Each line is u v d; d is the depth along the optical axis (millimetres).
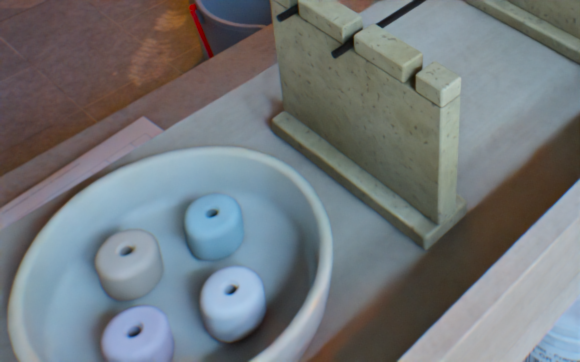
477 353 268
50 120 1959
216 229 301
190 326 290
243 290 282
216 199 311
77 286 301
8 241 323
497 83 394
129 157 355
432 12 435
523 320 288
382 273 312
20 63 2111
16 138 1916
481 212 334
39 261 288
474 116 376
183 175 325
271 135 365
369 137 325
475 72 399
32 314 279
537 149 361
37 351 268
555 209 292
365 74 307
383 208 327
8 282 309
